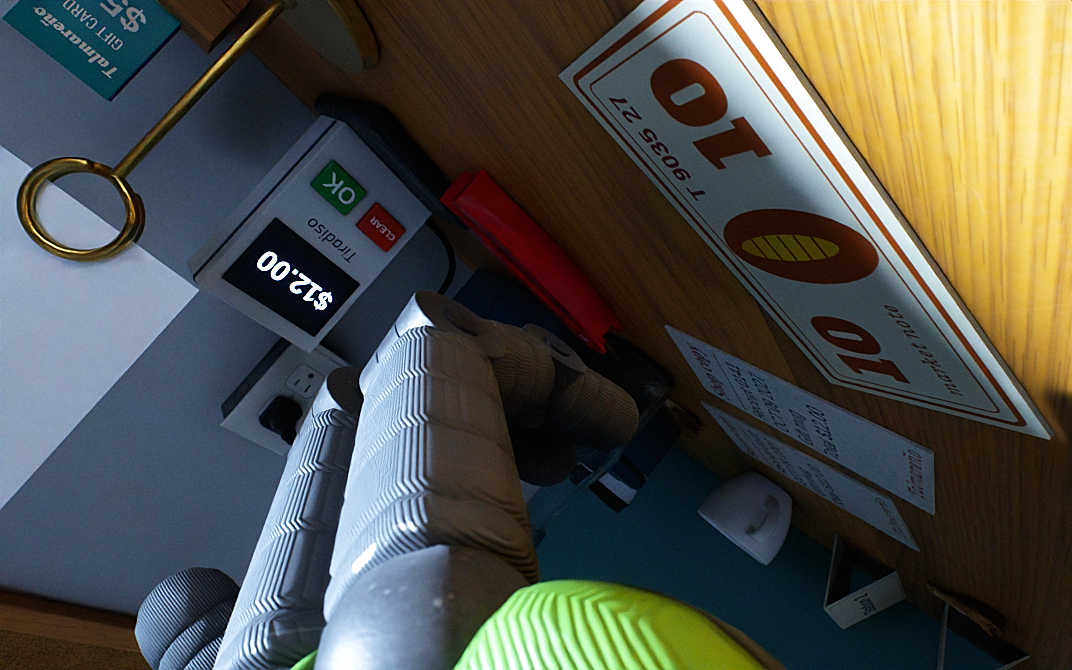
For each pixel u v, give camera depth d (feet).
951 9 0.245
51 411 0.729
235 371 1.762
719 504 1.444
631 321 1.072
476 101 0.694
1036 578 0.743
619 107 0.475
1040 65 0.240
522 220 0.934
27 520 1.600
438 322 0.231
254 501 1.958
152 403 1.666
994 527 0.696
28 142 1.315
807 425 0.846
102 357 0.737
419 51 0.686
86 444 1.611
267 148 1.586
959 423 0.541
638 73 0.420
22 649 1.682
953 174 0.314
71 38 0.986
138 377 1.620
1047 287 0.334
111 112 1.376
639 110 0.459
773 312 0.602
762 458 1.267
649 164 0.520
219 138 1.516
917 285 0.403
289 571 0.172
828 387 0.686
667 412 1.677
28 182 0.677
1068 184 0.274
